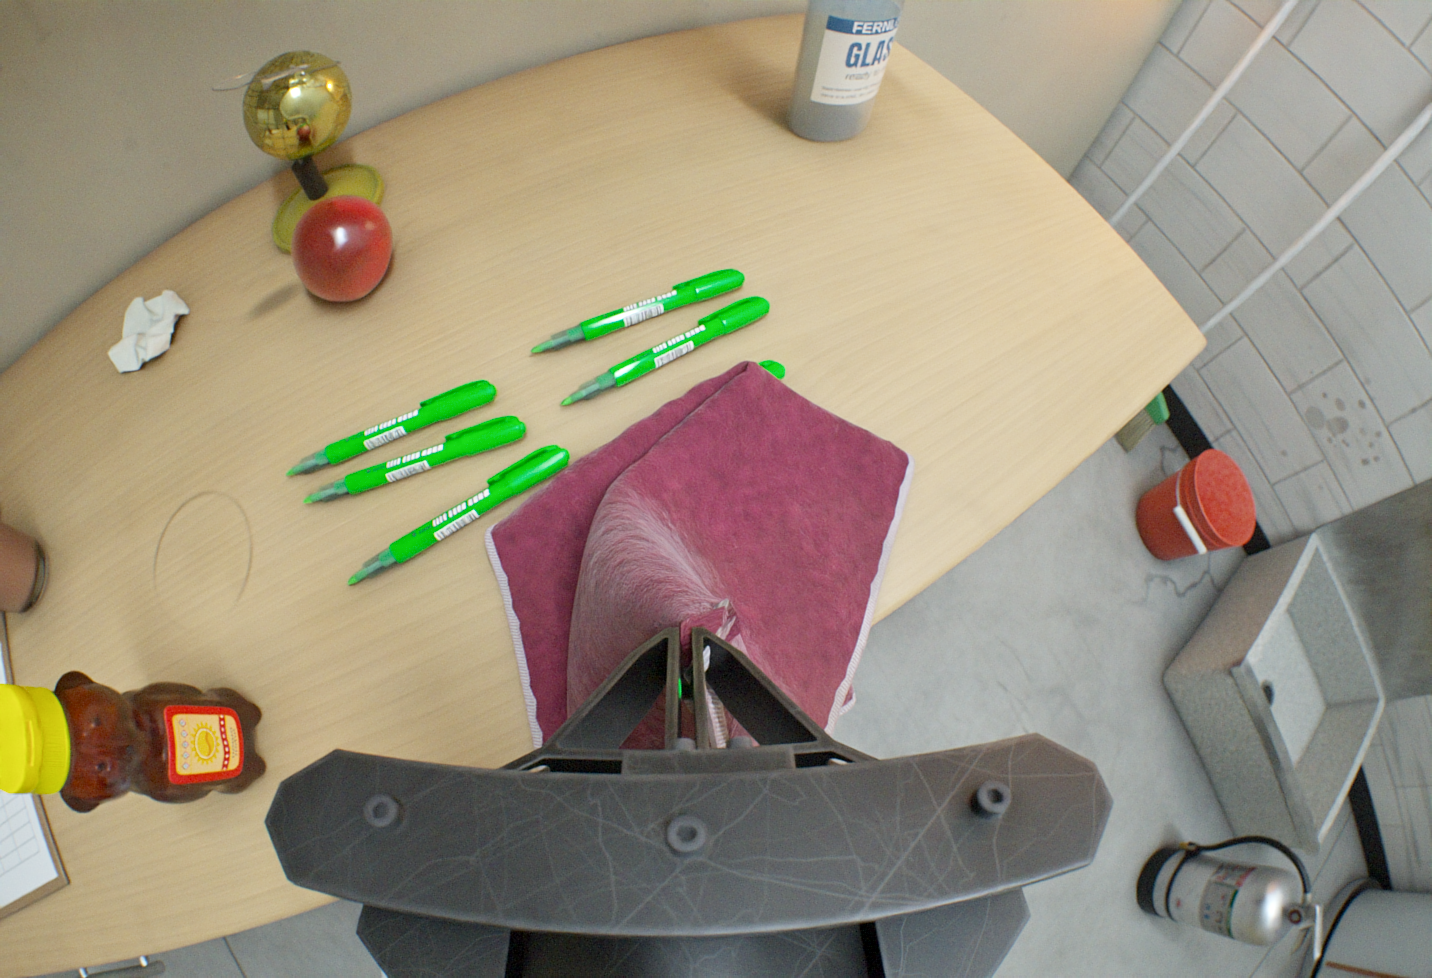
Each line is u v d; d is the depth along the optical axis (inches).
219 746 7.32
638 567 6.79
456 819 2.22
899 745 40.67
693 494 10.71
